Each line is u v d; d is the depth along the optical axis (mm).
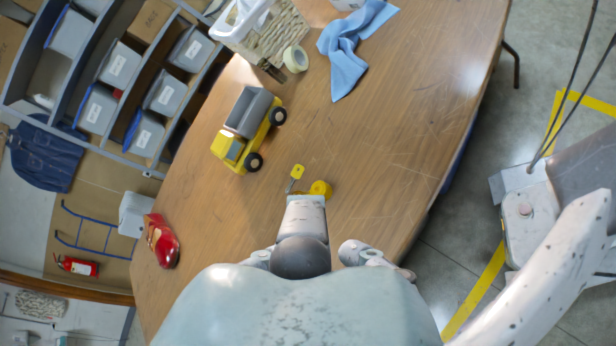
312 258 54
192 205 593
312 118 423
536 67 772
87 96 1222
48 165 1394
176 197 676
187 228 573
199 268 486
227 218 478
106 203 1895
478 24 275
